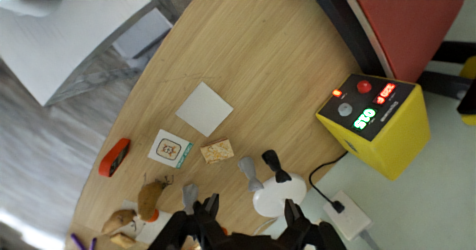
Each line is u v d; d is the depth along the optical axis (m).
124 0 0.279
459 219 0.227
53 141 1.079
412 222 0.302
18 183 1.121
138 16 0.321
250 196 0.528
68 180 1.234
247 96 0.391
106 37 0.299
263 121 0.427
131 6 0.287
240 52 0.348
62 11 0.254
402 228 0.313
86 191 0.400
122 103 1.107
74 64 0.301
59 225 1.405
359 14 0.246
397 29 0.256
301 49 0.372
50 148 1.093
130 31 0.752
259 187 0.370
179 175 0.440
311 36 0.364
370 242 0.336
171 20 0.485
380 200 0.389
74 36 0.280
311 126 0.467
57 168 1.169
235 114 0.403
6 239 1.328
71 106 1.024
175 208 0.486
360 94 0.343
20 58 0.259
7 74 0.804
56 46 0.276
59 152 1.124
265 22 0.333
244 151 0.452
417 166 0.355
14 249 1.419
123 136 0.365
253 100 0.398
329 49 0.385
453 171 0.279
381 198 0.390
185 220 0.133
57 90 0.315
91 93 1.028
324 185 0.553
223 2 0.302
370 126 0.287
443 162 0.306
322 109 0.417
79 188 1.288
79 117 1.068
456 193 0.255
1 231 1.266
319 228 0.123
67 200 1.309
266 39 0.348
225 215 0.543
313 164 0.532
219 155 0.422
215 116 0.389
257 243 0.107
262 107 0.411
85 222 0.442
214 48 0.334
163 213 0.484
